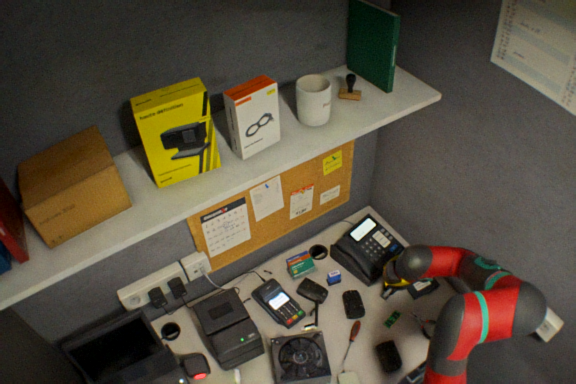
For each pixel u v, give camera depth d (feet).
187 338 4.282
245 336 3.819
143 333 3.459
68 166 2.370
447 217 4.277
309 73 3.630
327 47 3.548
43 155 2.475
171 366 3.807
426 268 3.511
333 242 5.117
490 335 2.217
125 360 3.456
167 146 2.565
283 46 3.288
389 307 4.456
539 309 2.180
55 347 3.885
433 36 3.350
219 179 2.793
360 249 4.806
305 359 3.808
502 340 4.142
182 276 4.169
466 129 3.518
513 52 2.687
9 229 2.178
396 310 4.424
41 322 3.555
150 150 2.526
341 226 5.283
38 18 2.049
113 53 2.520
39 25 2.081
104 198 2.466
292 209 4.662
